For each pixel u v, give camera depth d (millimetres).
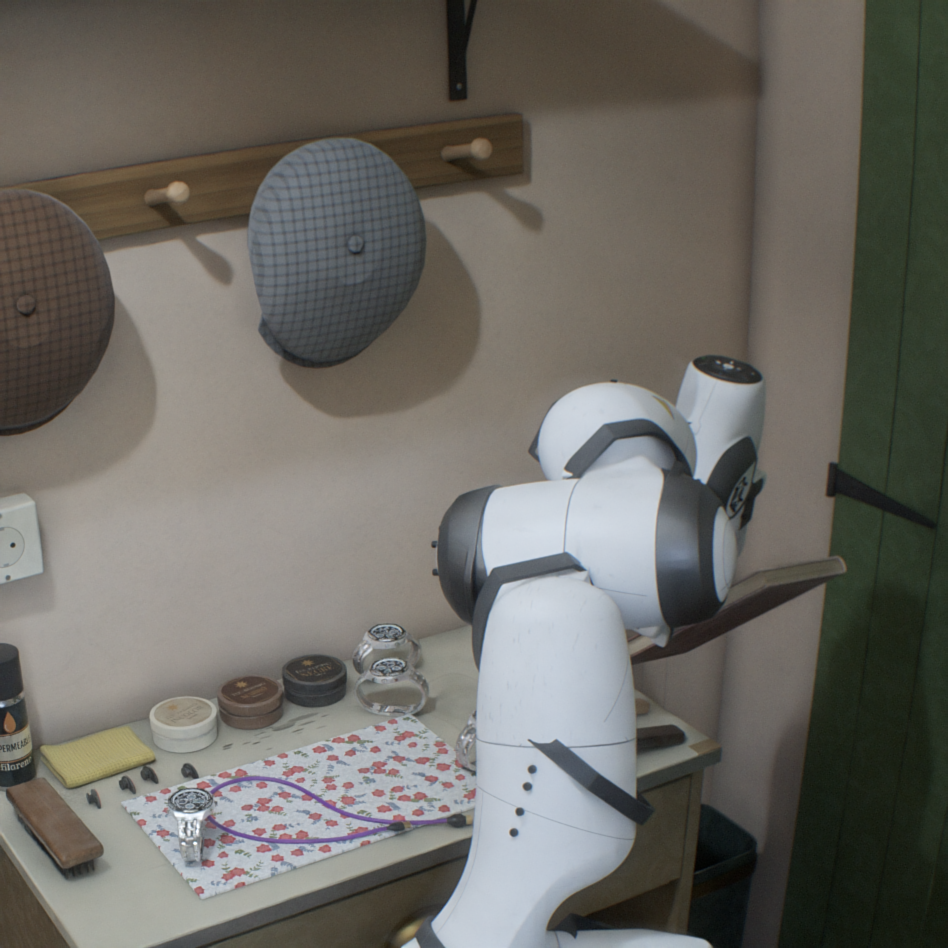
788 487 2092
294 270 1643
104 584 1838
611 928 1173
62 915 1608
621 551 1105
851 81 1765
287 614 1961
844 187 1834
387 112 1726
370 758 1812
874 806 2061
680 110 1880
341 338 1731
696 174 1931
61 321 1560
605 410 1173
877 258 1790
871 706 2019
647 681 2269
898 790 2010
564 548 1125
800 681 2176
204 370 1774
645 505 1108
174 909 1603
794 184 1910
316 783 1776
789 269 1967
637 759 1773
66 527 1787
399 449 1925
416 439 1929
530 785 1069
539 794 1069
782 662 2201
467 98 1758
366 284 1686
